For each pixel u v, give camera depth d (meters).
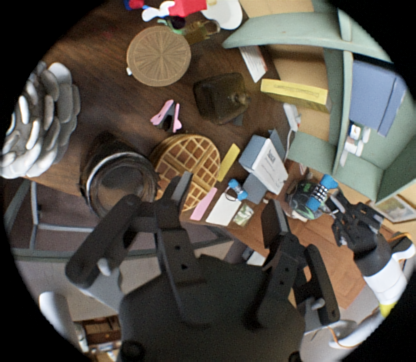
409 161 0.220
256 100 0.441
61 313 0.170
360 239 0.178
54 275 0.202
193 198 0.383
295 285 0.085
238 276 0.065
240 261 3.723
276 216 0.110
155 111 0.265
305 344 1.708
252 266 0.072
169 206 0.086
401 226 0.675
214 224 0.572
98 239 0.055
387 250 0.139
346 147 0.421
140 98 0.233
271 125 0.559
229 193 0.552
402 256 0.111
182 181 0.110
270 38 0.194
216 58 0.286
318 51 0.280
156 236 0.089
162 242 0.062
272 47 0.372
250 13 0.265
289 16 0.187
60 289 0.216
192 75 0.275
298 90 0.350
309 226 1.539
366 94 0.174
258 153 0.466
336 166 0.507
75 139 0.181
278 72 0.483
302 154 0.724
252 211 0.757
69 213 0.764
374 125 0.214
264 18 0.229
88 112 0.179
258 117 0.484
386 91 0.130
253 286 0.062
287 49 0.346
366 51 0.096
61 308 0.182
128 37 0.154
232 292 0.057
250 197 0.608
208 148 0.350
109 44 0.141
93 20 0.096
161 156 0.277
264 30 0.210
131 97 0.221
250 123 0.469
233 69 0.332
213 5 0.192
